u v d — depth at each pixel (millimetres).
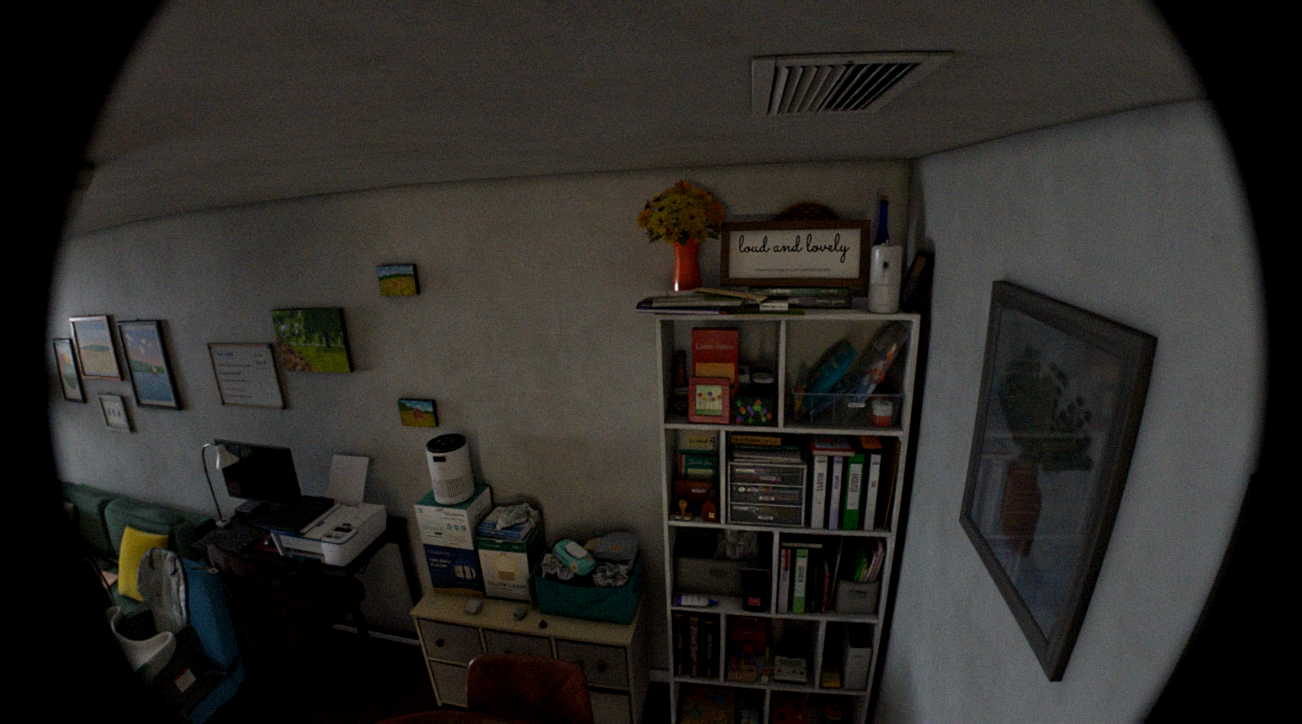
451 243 2129
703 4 335
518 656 1657
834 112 747
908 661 1642
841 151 1438
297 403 2502
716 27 383
